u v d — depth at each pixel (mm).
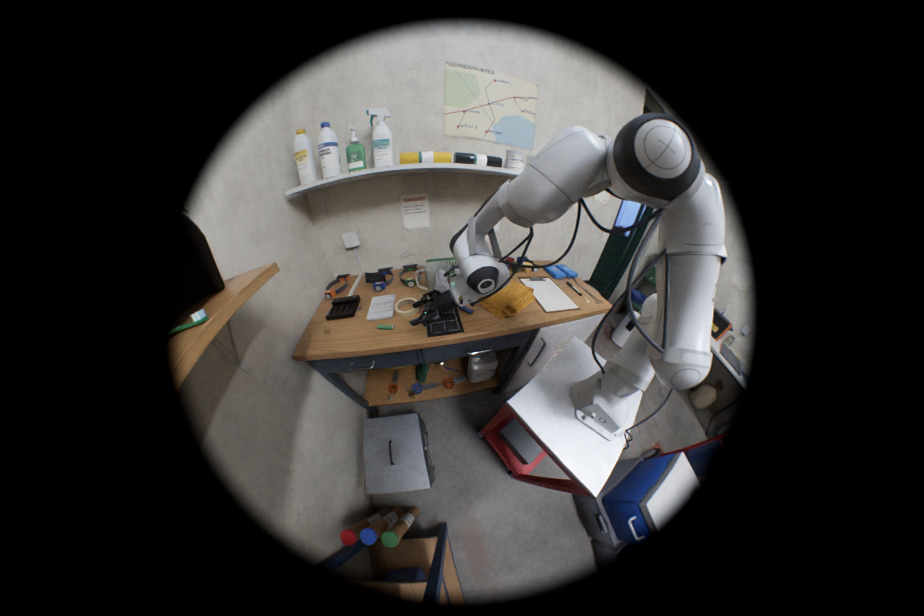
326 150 374
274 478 201
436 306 502
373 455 639
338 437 603
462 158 541
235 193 188
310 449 401
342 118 368
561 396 434
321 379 622
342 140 437
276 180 334
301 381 487
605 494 437
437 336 564
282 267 448
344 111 349
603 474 241
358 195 635
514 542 433
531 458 633
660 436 707
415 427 785
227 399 172
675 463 271
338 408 692
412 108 423
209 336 80
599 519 344
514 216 278
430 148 572
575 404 401
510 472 745
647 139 63
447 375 1163
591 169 154
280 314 434
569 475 279
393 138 502
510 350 994
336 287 798
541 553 352
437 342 556
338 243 760
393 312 651
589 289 856
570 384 462
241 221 237
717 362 664
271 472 204
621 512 286
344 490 458
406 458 653
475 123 515
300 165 374
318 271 706
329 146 370
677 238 118
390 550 340
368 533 275
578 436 335
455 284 482
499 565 329
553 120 509
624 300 1839
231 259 225
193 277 93
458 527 525
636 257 143
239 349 246
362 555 270
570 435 341
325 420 559
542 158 178
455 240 417
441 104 432
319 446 455
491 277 383
